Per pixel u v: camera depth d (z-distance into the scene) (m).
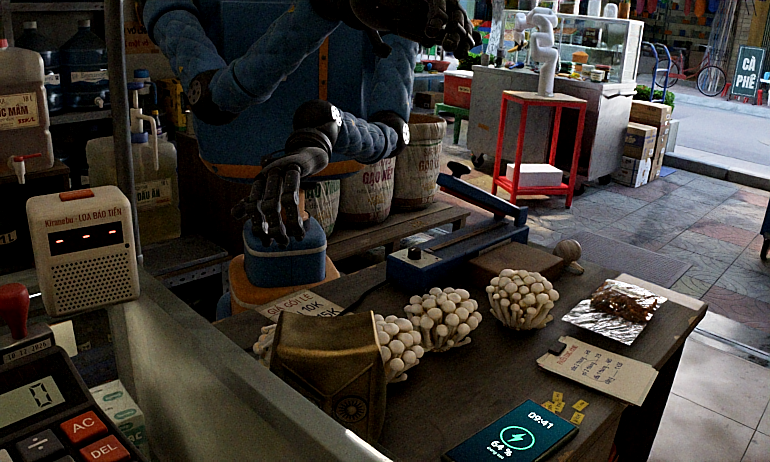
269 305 0.884
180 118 3.321
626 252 3.178
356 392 0.550
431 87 7.120
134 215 0.669
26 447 0.321
